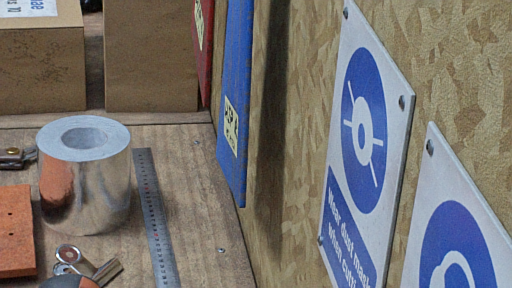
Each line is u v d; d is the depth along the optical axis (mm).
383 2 592
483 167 452
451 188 483
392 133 572
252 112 1061
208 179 1244
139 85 1362
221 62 1280
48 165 1085
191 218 1166
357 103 643
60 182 1087
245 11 853
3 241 1061
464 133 473
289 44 861
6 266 1026
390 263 596
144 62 1345
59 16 1332
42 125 1335
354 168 656
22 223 1091
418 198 532
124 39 1324
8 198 1133
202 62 1137
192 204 1192
